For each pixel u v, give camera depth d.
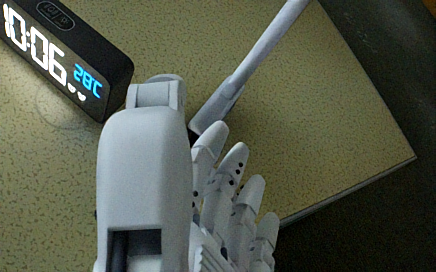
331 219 1.325
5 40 0.352
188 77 0.417
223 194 0.184
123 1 0.437
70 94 0.346
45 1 0.308
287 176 0.402
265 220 0.214
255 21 0.503
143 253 0.082
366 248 1.320
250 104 0.430
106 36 0.404
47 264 0.281
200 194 0.165
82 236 0.301
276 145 0.416
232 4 0.503
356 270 1.261
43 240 0.288
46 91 0.349
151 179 0.074
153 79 0.114
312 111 0.461
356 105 0.497
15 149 0.313
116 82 0.302
